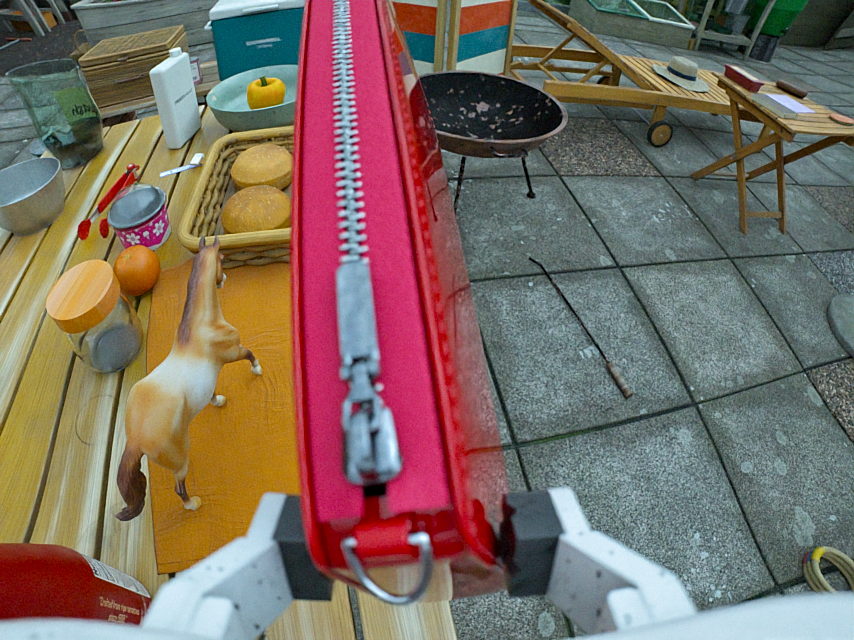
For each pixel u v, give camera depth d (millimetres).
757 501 1120
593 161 2219
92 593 241
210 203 622
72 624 50
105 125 1687
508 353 1444
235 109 840
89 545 345
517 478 1189
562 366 1420
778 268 1803
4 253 595
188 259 575
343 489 73
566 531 84
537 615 958
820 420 1293
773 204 2171
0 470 379
